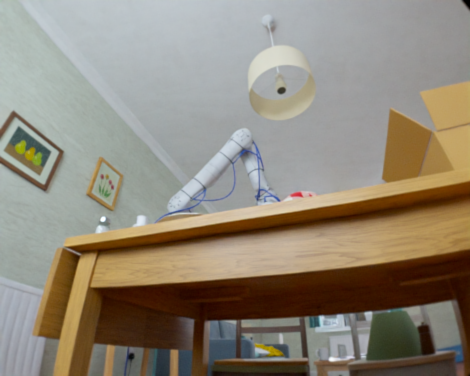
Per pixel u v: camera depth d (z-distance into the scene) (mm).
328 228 469
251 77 1215
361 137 2593
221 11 1628
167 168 2952
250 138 1155
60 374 493
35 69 1534
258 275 472
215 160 1129
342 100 2217
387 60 1868
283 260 469
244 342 1912
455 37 1628
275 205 477
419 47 1749
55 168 1571
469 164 428
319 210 452
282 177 3205
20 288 1168
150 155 2674
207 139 2658
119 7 1588
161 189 2752
